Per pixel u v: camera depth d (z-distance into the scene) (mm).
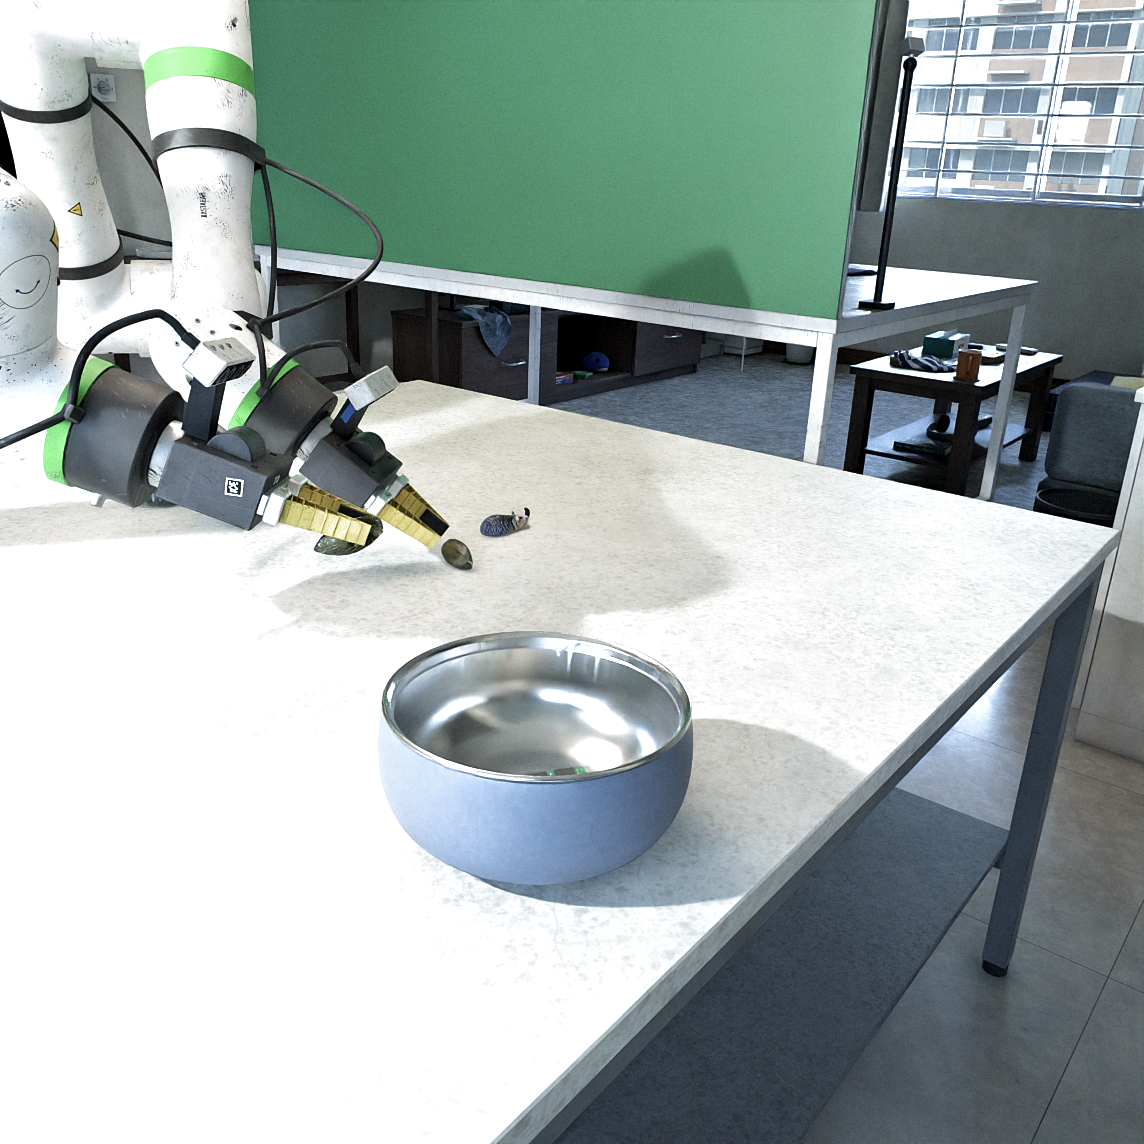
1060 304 5843
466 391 2036
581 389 5421
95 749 788
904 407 5530
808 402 5552
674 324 2355
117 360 3922
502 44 2435
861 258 6470
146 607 1032
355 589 1096
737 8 2065
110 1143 479
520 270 2570
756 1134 1065
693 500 1433
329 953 598
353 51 2733
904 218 6249
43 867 659
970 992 1584
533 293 2584
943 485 4168
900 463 4458
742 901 657
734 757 814
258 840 693
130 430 805
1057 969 1637
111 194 3826
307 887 651
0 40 1200
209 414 838
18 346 771
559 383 5343
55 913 620
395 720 694
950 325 6241
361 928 618
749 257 2183
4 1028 539
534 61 2392
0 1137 480
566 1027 554
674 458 1633
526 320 4911
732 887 667
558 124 2394
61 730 812
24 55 1210
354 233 2903
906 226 6254
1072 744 2293
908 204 6214
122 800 729
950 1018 1533
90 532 1223
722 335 6806
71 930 607
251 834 699
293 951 598
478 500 1395
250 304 1242
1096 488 3136
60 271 1395
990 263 6015
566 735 778
